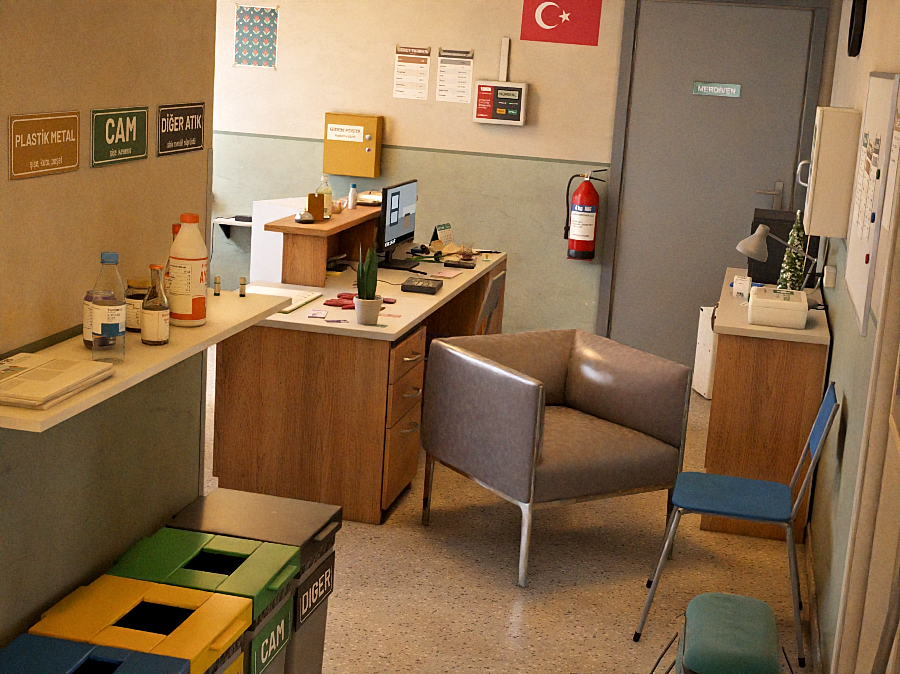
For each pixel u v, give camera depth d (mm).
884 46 4276
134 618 2990
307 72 8199
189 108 3306
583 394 5132
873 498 3400
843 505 3904
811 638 4378
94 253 2917
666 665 4144
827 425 4112
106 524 3118
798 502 4175
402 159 8169
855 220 4533
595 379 5092
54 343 2789
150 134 3119
